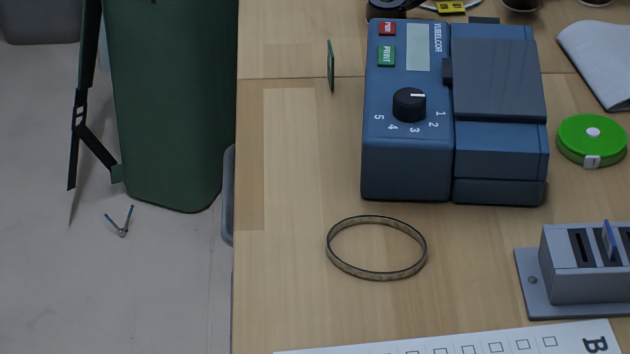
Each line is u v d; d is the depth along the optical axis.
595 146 0.809
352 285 0.724
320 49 0.923
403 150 0.754
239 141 0.834
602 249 0.702
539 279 0.720
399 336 0.691
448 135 0.755
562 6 0.971
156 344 1.896
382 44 0.836
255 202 0.784
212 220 2.127
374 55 0.826
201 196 2.113
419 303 0.711
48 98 2.417
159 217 2.132
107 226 2.114
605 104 0.857
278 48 0.924
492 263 0.737
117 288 1.994
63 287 1.996
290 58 0.913
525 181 0.763
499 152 0.749
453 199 0.777
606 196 0.785
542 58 0.912
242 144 0.831
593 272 0.687
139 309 1.956
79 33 2.565
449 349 0.681
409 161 0.759
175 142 2.029
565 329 0.691
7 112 2.382
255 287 0.723
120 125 2.065
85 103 1.980
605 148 0.808
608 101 0.856
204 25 1.917
